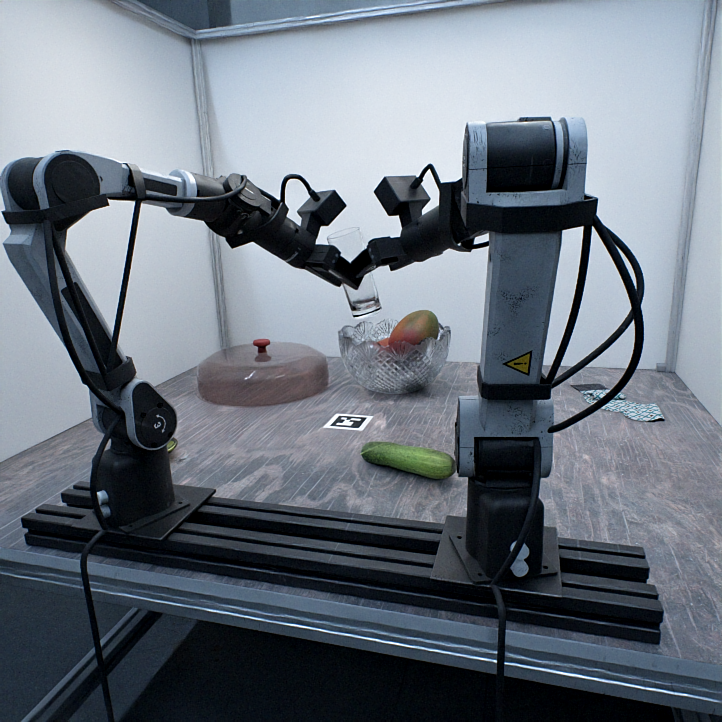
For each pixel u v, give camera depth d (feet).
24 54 3.395
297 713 4.379
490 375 1.725
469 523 2.016
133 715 4.411
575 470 3.008
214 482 3.013
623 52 4.214
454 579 1.925
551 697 4.443
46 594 5.866
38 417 3.602
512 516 1.849
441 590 1.980
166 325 4.849
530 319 1.602
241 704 4.476
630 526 2.477
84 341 2.073
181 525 2.354
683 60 4.128
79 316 1.968
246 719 4.342
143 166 4.478
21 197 1.951
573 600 1.851
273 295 5.489
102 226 4.074
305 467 3.151
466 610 1.970
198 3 6.558
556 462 3.108
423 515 2.622
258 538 2.242
